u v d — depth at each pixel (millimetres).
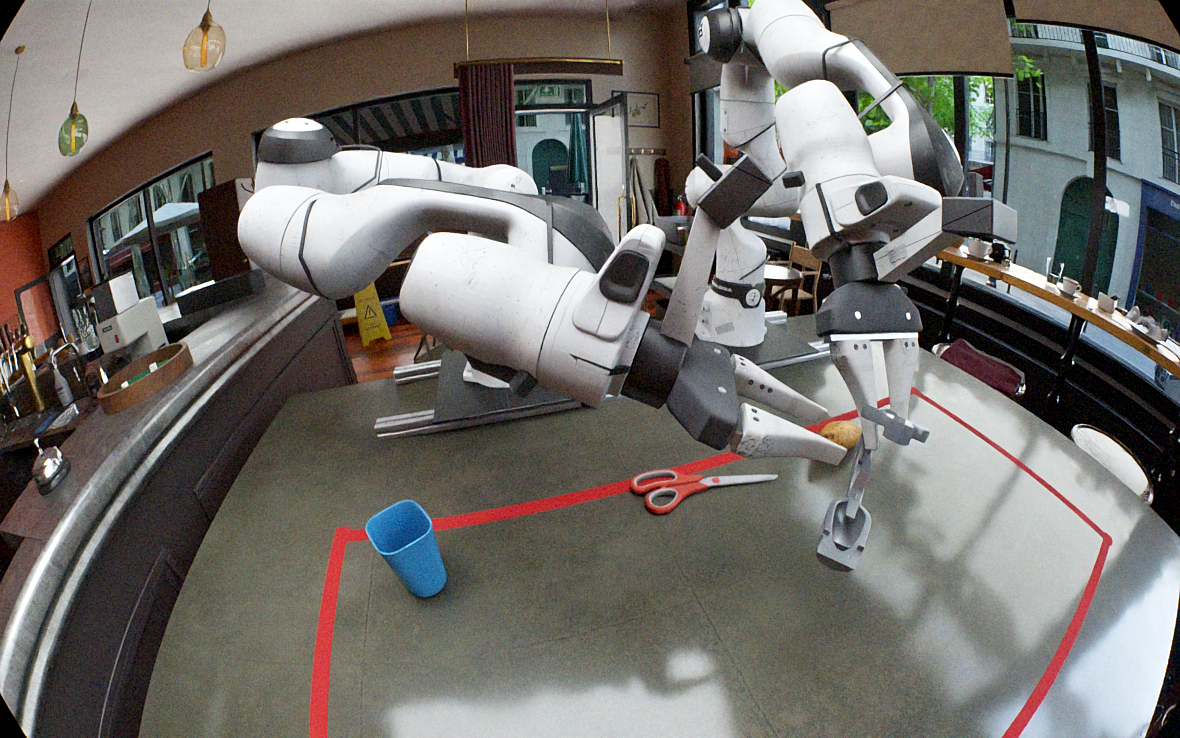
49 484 155
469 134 2768
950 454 501
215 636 256
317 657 279
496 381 718
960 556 329
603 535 455
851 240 266
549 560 423
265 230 295
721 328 848
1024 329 1178
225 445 581
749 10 439
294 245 300
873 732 191
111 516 228
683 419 236
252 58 2238
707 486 508
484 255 252
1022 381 787
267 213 295
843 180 257
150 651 215
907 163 268
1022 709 122
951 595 288
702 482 517
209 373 518
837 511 260
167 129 2285
